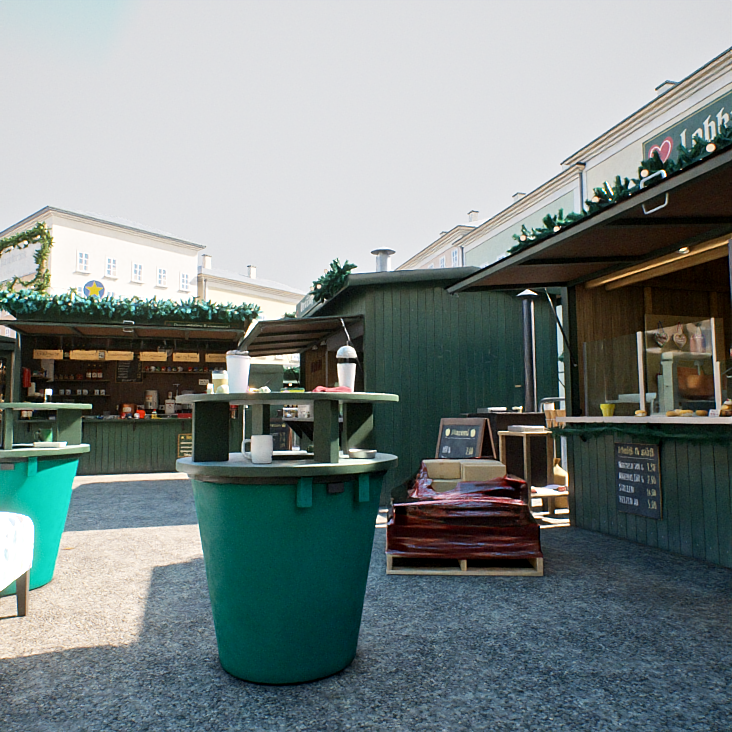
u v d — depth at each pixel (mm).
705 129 3559
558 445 6613
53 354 9757
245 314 10141
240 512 1962
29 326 8631
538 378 6613
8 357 10206
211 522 2040
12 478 2988
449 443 4970
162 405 11965
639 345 4303
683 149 3389
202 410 2129
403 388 6126
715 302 5432
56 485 3182
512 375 6518
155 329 8720
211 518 2037
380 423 6023
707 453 3595
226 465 1944
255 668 2002
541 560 3349
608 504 4426
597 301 5090
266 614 1975
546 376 6646
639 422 3922
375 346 6072
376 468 2048
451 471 3889
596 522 4552
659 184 2514
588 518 4643
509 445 5473
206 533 2079
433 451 6170
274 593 1966
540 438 5576
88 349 11667
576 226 3052
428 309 6280
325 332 6958
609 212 2815
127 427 9760
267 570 1960
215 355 10526
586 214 4211
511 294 6600
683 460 3768
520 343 6583
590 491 4629
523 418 5539
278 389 12139
